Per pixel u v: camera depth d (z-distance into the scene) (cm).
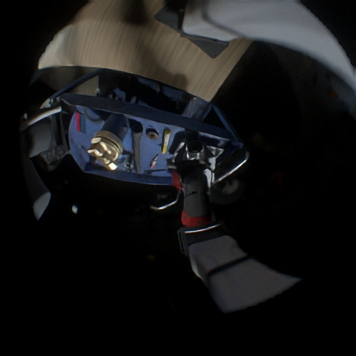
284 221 815.4
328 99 117.6
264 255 400.1
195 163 22.4
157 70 22.2
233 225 1241.3
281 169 577.5
